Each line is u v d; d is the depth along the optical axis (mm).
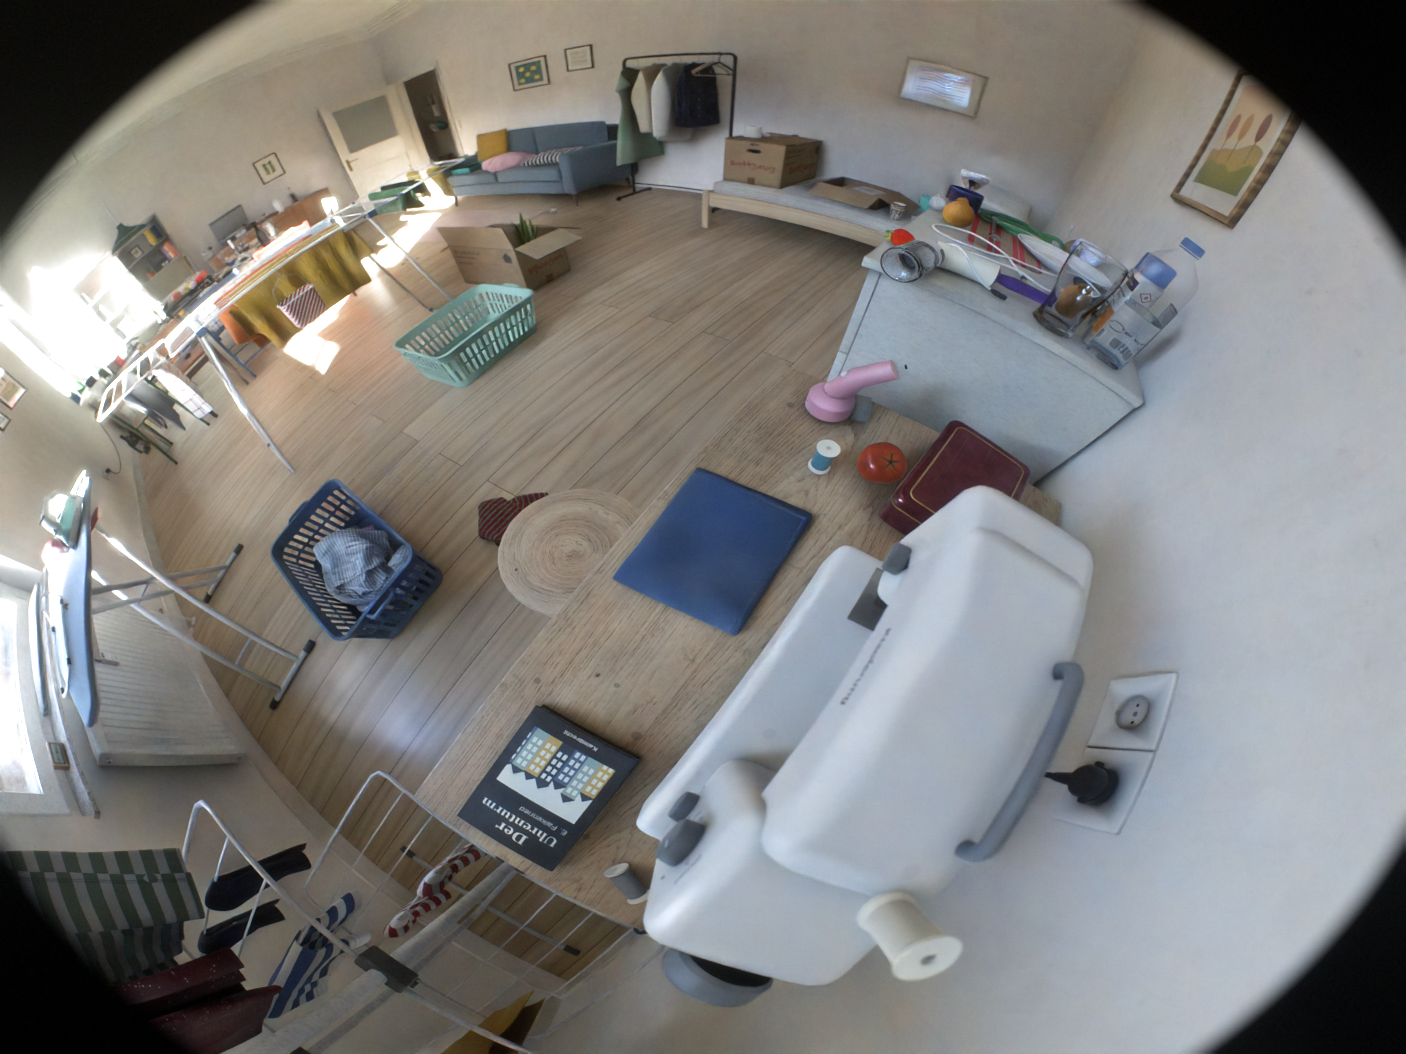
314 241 797
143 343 1007
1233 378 215
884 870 142
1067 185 1145
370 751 1012
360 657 1135
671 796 329
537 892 865
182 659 860
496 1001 492
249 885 208
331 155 1849
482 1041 164
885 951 98
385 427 1506
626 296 1830
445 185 1077
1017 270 500
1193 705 176
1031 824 254
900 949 92
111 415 872
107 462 1096
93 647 290
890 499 490
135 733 423
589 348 1660
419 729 1057
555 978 700
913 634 199
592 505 846
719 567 493
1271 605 136
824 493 540
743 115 1690
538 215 2428
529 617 1209
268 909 237
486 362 1575
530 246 1585
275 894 433
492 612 1212
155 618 680
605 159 2156
